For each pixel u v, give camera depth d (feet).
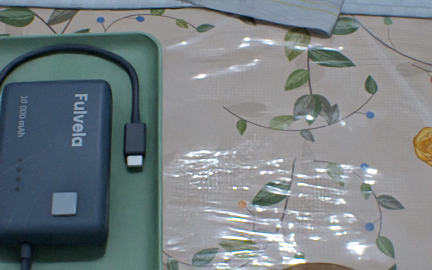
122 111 1.765
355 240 1.632
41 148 1.630
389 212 1.663
